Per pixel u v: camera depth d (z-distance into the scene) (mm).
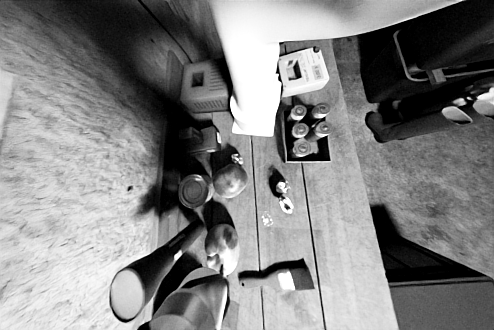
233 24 97
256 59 128
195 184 288
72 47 165
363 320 215
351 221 243
